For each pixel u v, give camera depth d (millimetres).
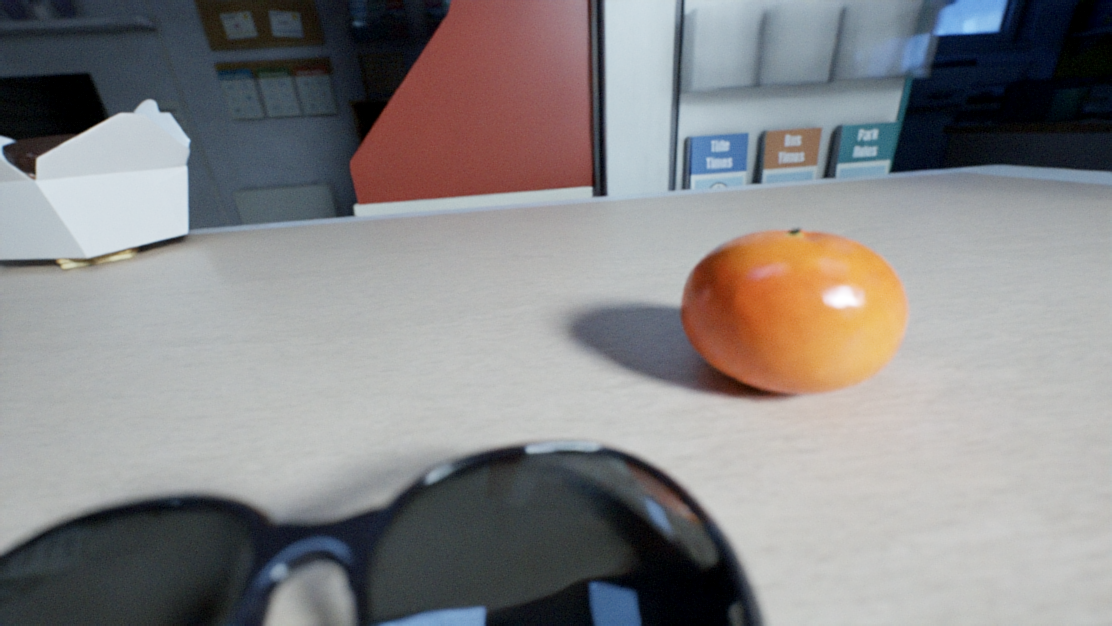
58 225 340
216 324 228
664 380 151
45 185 322
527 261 302
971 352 155
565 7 654
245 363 184
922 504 97
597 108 715
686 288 141
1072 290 199
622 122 682
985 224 314
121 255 389
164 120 438
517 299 234
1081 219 310
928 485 102
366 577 61
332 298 255
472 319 212
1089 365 143
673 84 694
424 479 75
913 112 2631
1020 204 366
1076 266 226
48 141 388
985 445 113
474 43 660
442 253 338
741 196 493
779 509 99
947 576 82
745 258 122
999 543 88
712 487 106
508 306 225
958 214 347
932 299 199
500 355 176
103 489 119
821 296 110
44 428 148
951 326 174
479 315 217
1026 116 1423
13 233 352
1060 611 75
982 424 120
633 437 125
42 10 2319
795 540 91
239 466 124
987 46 2975
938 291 207
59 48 2462
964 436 116
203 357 192
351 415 144
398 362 176
